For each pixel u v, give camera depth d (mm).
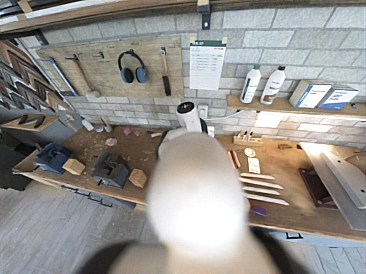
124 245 103
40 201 1510
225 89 747
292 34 499
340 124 754
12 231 1275
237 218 83
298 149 871
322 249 1039
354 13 414
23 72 888
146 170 831
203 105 833
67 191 1596
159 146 283
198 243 79
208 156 106
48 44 718
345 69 544
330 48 503
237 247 82
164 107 943
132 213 1377
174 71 708
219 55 617
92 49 691
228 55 610
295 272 69
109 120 1186
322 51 517
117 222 1316
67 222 1329
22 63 832
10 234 1254
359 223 426
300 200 632
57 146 897
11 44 745
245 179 733
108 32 626
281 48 543
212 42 581
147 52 655
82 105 1098
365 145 830
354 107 592
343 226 534
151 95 862
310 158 645
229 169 102
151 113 1014
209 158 103
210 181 84
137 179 674
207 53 621
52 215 1386
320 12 434
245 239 86
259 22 494
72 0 459
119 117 1126
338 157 604
